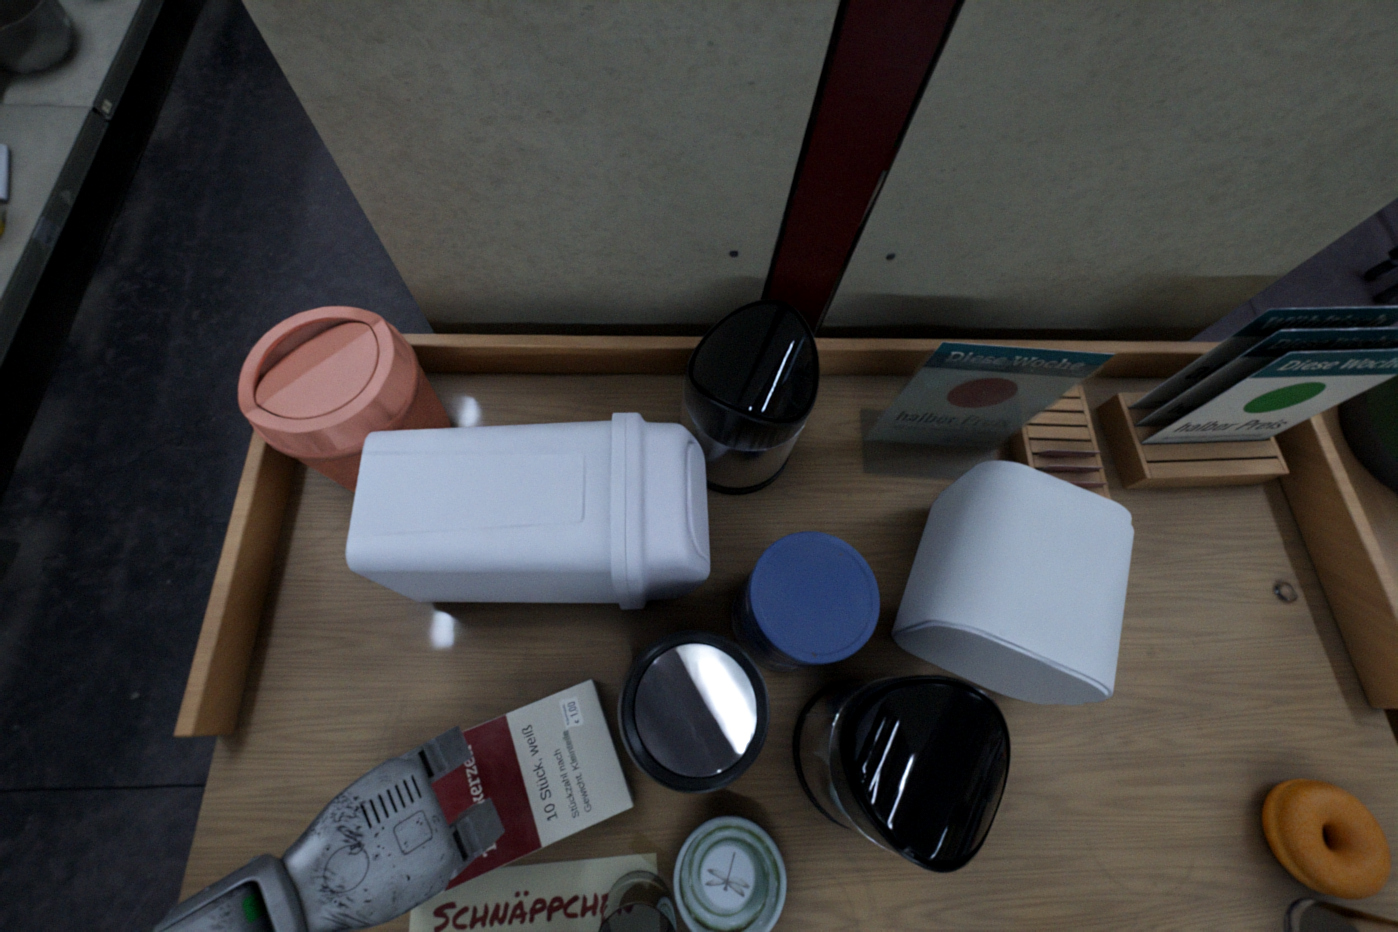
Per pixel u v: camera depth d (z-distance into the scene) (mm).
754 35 430
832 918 552
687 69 452
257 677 602
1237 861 585
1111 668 502
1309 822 563
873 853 572
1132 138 515
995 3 413
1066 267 666
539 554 469
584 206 572
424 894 386
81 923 1121
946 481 715
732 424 540
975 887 566
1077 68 457
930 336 786
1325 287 1818
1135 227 612
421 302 700
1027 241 628
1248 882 579
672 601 649
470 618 633
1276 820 578
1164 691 639
